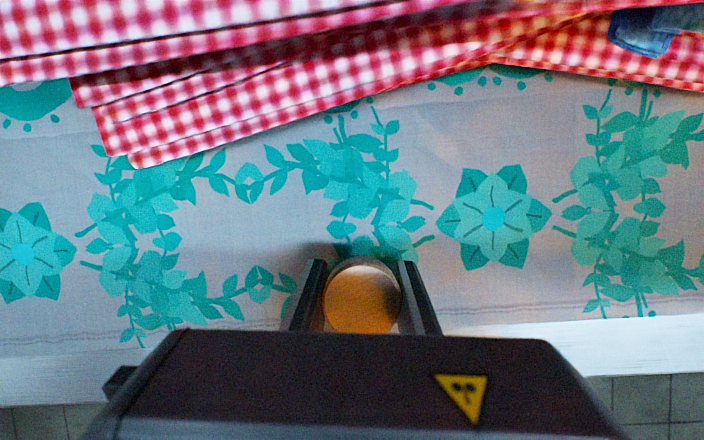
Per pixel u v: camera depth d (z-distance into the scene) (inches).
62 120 5.48
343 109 5.34
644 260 5.47
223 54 3.81
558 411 2.06
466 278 5.58
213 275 5.69
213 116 4.32
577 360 5.73
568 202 5.40
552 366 2.39
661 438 40.54
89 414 42.22
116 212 5.62
